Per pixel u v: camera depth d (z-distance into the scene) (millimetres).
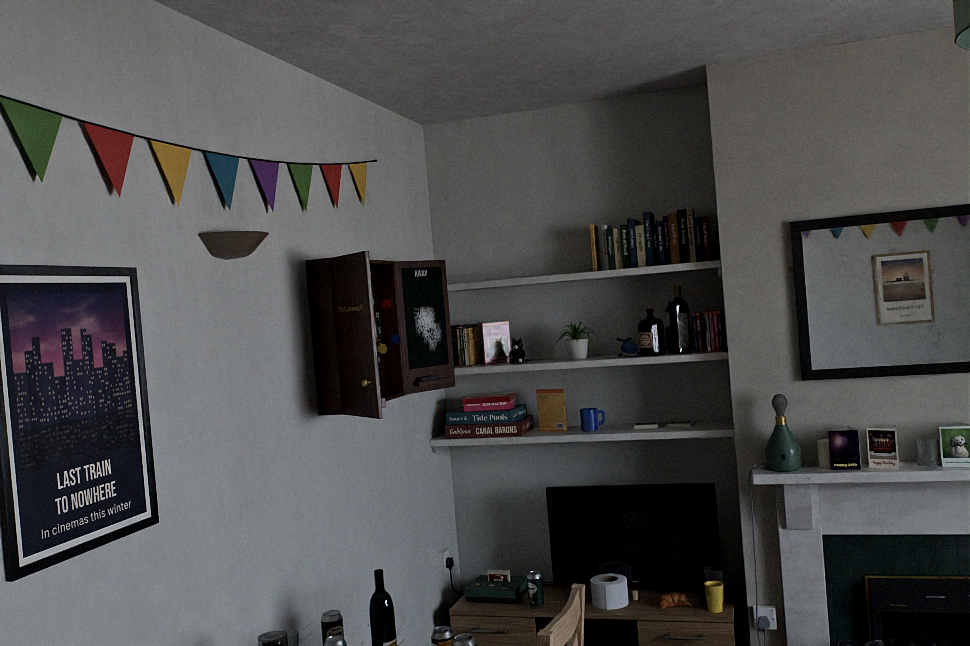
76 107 2080
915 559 3388
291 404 2921
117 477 2104
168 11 2443
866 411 3431
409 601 3727
